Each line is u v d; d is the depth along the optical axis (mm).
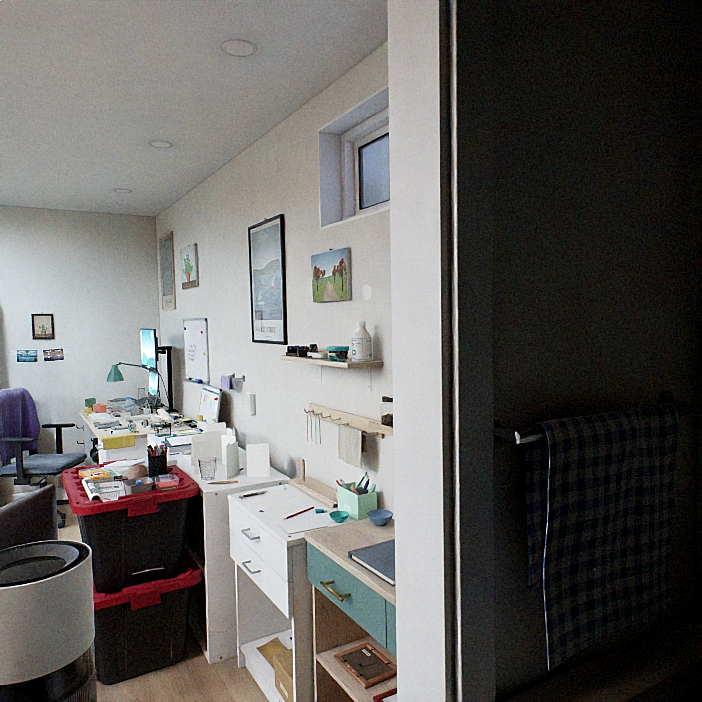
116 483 2536
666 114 1022
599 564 833
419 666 864
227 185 3420
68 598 1178
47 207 4643
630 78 967
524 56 842
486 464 815
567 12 884
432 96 779
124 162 3371
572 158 904
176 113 2593
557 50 876
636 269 997
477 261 791
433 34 772
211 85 2292
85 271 4845
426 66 787
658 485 910
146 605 2318
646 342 1020
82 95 2377
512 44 829
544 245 880
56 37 1898
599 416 850
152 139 2955
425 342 816
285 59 2075
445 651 810
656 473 905
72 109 2531
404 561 885
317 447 2542
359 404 2212
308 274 2543
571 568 811
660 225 1027
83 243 4829
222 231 3539
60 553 1298
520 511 876
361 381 2192
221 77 2218
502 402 848
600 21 923
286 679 2034
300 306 2628
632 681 890
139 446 3733
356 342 2032
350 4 1723
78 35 1886
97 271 4891
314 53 2032
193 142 3013
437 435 802
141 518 2313
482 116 785
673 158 1038
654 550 907
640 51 977
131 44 1949
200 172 3620
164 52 2009
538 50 856
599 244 945
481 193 790
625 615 875
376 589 1523
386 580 1539
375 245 2066
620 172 965
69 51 1995
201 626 2670
